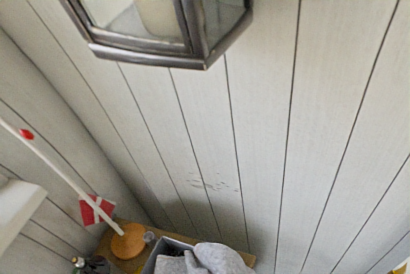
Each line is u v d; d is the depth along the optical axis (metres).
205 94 0.343
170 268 0.583
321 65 0.258
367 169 0.401
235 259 0.560
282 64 0.270
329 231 0.624
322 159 0.414
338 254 0.720
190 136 0.443
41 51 0.338
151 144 0.490
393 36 0.211
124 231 0.598
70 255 0.563
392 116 0.292
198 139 0.447
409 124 0.293
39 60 0.353
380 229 0.546
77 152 0.480
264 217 0.656
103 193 0.610
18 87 0.353
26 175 0.396
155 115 0.406
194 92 0.342
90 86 0.369
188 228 0.868
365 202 0.481
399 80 0.245
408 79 0.241
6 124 0.277
